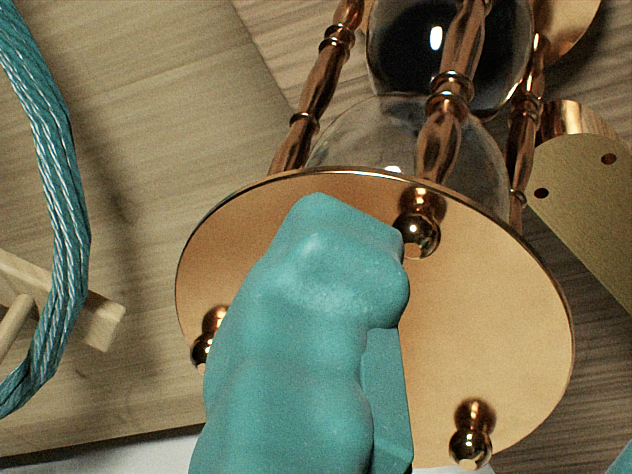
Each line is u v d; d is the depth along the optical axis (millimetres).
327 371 120
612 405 412
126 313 621
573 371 405
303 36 341
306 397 113
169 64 508
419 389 211
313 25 338
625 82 327
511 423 211
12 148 562
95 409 682
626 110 333
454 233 185
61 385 674
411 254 180
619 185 310
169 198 560
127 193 564
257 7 338
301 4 334
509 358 200
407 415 118
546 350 197
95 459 728
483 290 192
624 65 324
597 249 328
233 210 193
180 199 559
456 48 217
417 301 197
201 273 204
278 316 124
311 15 336
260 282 130
